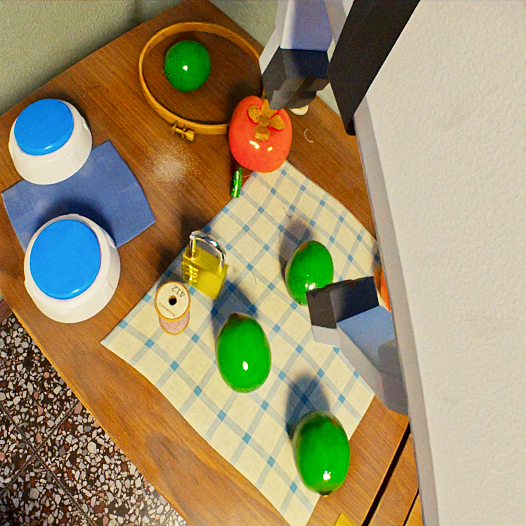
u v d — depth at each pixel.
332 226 0.388
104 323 0.292
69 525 0.798
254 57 0.447
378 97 0.052
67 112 0.315
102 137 0.355
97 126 0.358
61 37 0.583
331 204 0.398
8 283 0.281
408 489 0.305
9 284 0.281
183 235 0.339
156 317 0.305
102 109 0.367
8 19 0.467
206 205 0.357
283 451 0.292
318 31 0.092
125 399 0.276
